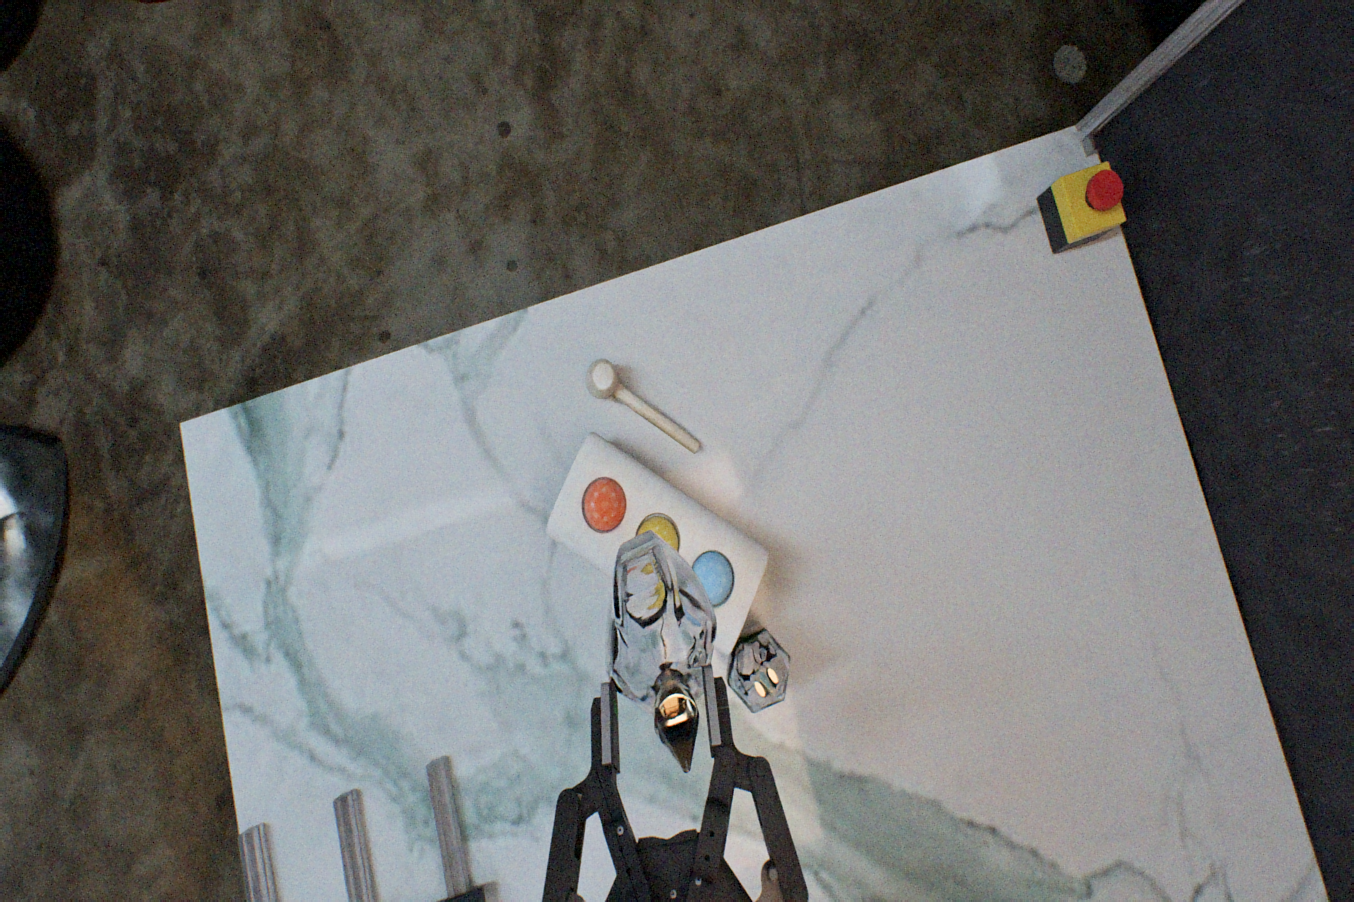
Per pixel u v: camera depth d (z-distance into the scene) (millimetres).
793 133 1635
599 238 1595
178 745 1446
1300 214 627
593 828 746
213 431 787
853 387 809
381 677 760
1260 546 743
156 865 1418
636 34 1657
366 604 769
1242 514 757
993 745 765
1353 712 679
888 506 794
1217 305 732
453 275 1578
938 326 820
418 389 798
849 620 778
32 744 1441
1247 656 782
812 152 1631
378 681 759
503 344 806
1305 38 587
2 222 1429
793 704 766
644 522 689
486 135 1619
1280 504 708
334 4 1649
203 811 1432
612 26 1658
